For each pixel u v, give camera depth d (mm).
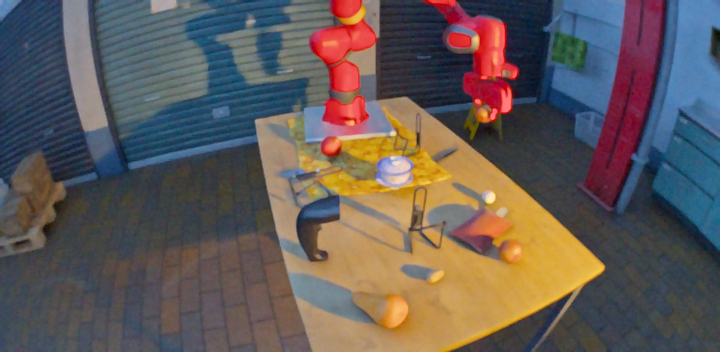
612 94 1903
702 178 1645
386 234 851
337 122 1328
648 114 1730
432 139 1274
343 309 660
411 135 1296
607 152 2065
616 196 2095
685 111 1704
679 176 1874
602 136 2081
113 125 2290
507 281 712
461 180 1049
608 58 2843
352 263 769
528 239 823
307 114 1429
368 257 785
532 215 903
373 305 613
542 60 3577
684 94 2058
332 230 861
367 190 1003
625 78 1757
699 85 1852
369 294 646
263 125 1384
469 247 808
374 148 1212
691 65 1875
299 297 682
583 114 3068
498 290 692
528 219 890
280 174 1074
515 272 733
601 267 719
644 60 1561
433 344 588
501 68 923
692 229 1815
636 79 1671
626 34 1626
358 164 1123
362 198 973
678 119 1793
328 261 773
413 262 772
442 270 725
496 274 732
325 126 1327
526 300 663
